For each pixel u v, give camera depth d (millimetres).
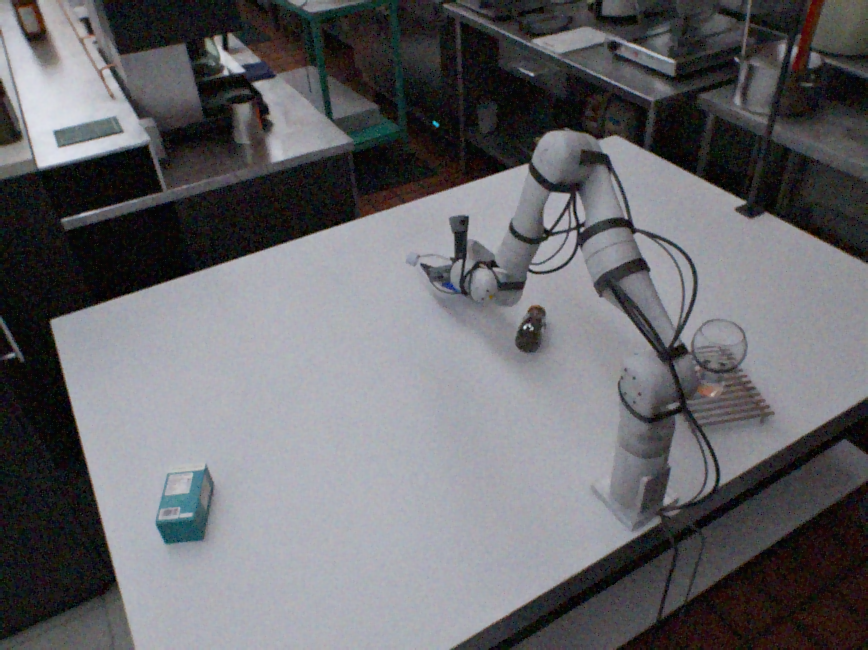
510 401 1568
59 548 1929
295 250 2080
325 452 1479
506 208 2211
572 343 1708
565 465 1424
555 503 1355
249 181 2243
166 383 1664
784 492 2017
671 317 1767
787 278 1869
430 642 1157
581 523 1318
